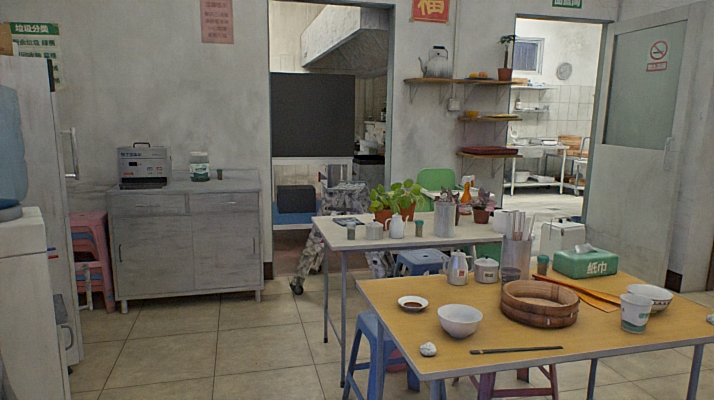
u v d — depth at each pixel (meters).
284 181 7.223
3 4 2.881
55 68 3.013
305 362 2.450
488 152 3.577
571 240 4.164
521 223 1.636
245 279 3.146
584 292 1.540
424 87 3.644
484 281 1.604
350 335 2.753
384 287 1.557
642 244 3.608
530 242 1.596
